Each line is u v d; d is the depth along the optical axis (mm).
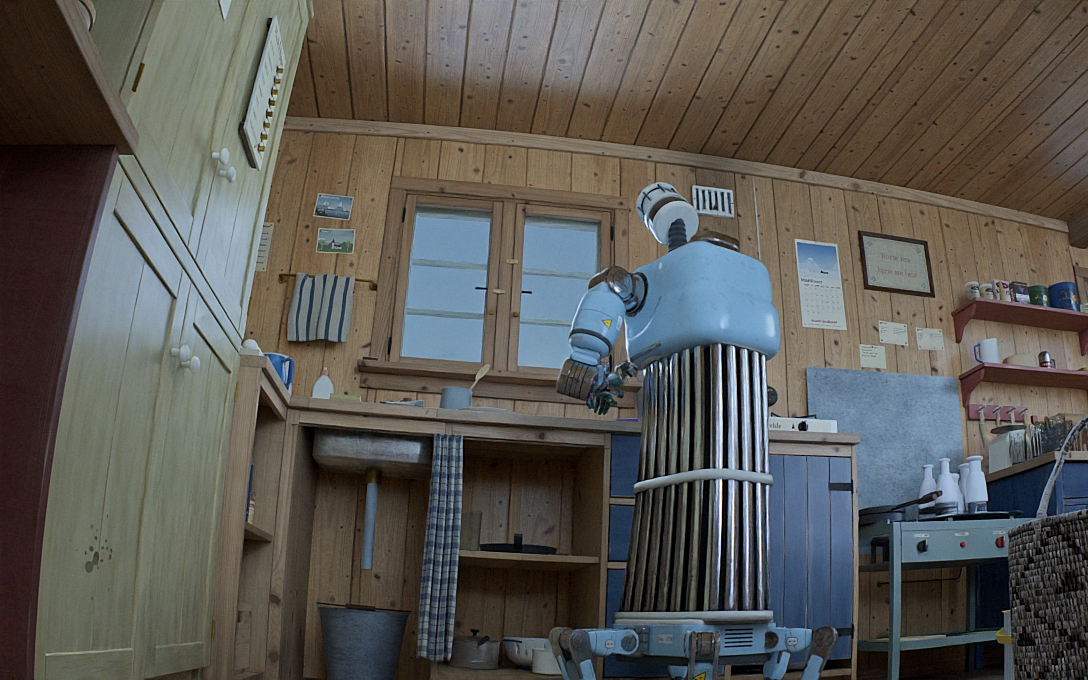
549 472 3018
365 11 2714
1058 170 3262
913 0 2418
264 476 2381
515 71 3035
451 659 2546
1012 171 3338
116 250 1156
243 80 1741
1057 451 2580
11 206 959
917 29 2556
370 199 3287
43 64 823
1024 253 3619
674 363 2070
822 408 3184
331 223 3236
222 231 1760
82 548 1067
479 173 3377
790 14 2591
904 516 2659
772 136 3330
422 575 2335
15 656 784
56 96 889
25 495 848
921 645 2327
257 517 2340
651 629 1875
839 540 2507
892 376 3266
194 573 1672
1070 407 3368
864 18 2553
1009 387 3357
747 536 1866
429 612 2307
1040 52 2526
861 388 3231
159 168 1289
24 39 774
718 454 1907
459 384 3072
